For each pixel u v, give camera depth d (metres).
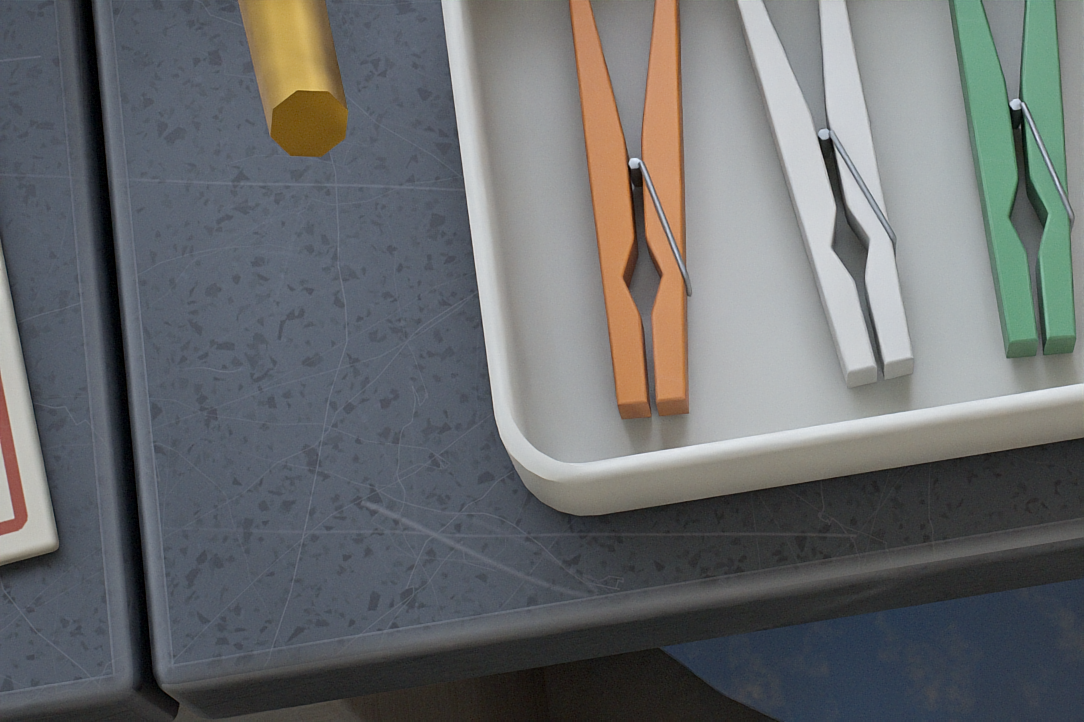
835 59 0.506
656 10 0.509
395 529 0.496
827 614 0.518
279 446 0.500
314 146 0.361
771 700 1.011
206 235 0.511
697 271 0.507
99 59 0.522
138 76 0.519
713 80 0.517
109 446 0.501
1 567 0.494
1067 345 0.497
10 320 0.503
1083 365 0.502
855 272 0.507
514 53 0.518
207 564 0.494
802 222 0.498
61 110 0.517
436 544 0.495
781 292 0.506
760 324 0.504
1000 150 0.502
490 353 0.475
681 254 0.496
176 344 0.505
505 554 0.495
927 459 0.492
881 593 0.508
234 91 0.519
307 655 0.490
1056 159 0.501
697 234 0.509
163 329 0.506
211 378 0.504
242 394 0.503
